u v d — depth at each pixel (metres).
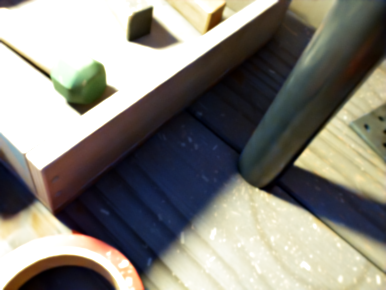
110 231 0.204
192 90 0.249
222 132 0.261
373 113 0.299
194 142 0.251
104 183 0.220
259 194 0.237
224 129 0.263
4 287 0.162
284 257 0.216
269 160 0.213
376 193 0.257
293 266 0.213
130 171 0.228
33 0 0.288
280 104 0.187
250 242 0.217
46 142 0.166
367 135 0.283
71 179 0.188
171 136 0.250
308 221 0.233
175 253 0.204
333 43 0.147
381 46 0.139
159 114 0.229
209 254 0.207
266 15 0.273
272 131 0.199
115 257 0.177
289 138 0.193
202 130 0.258
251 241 0.217
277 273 0.209
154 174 0.230
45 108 0.232
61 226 0.200
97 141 0.183
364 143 0.283
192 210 0.221
